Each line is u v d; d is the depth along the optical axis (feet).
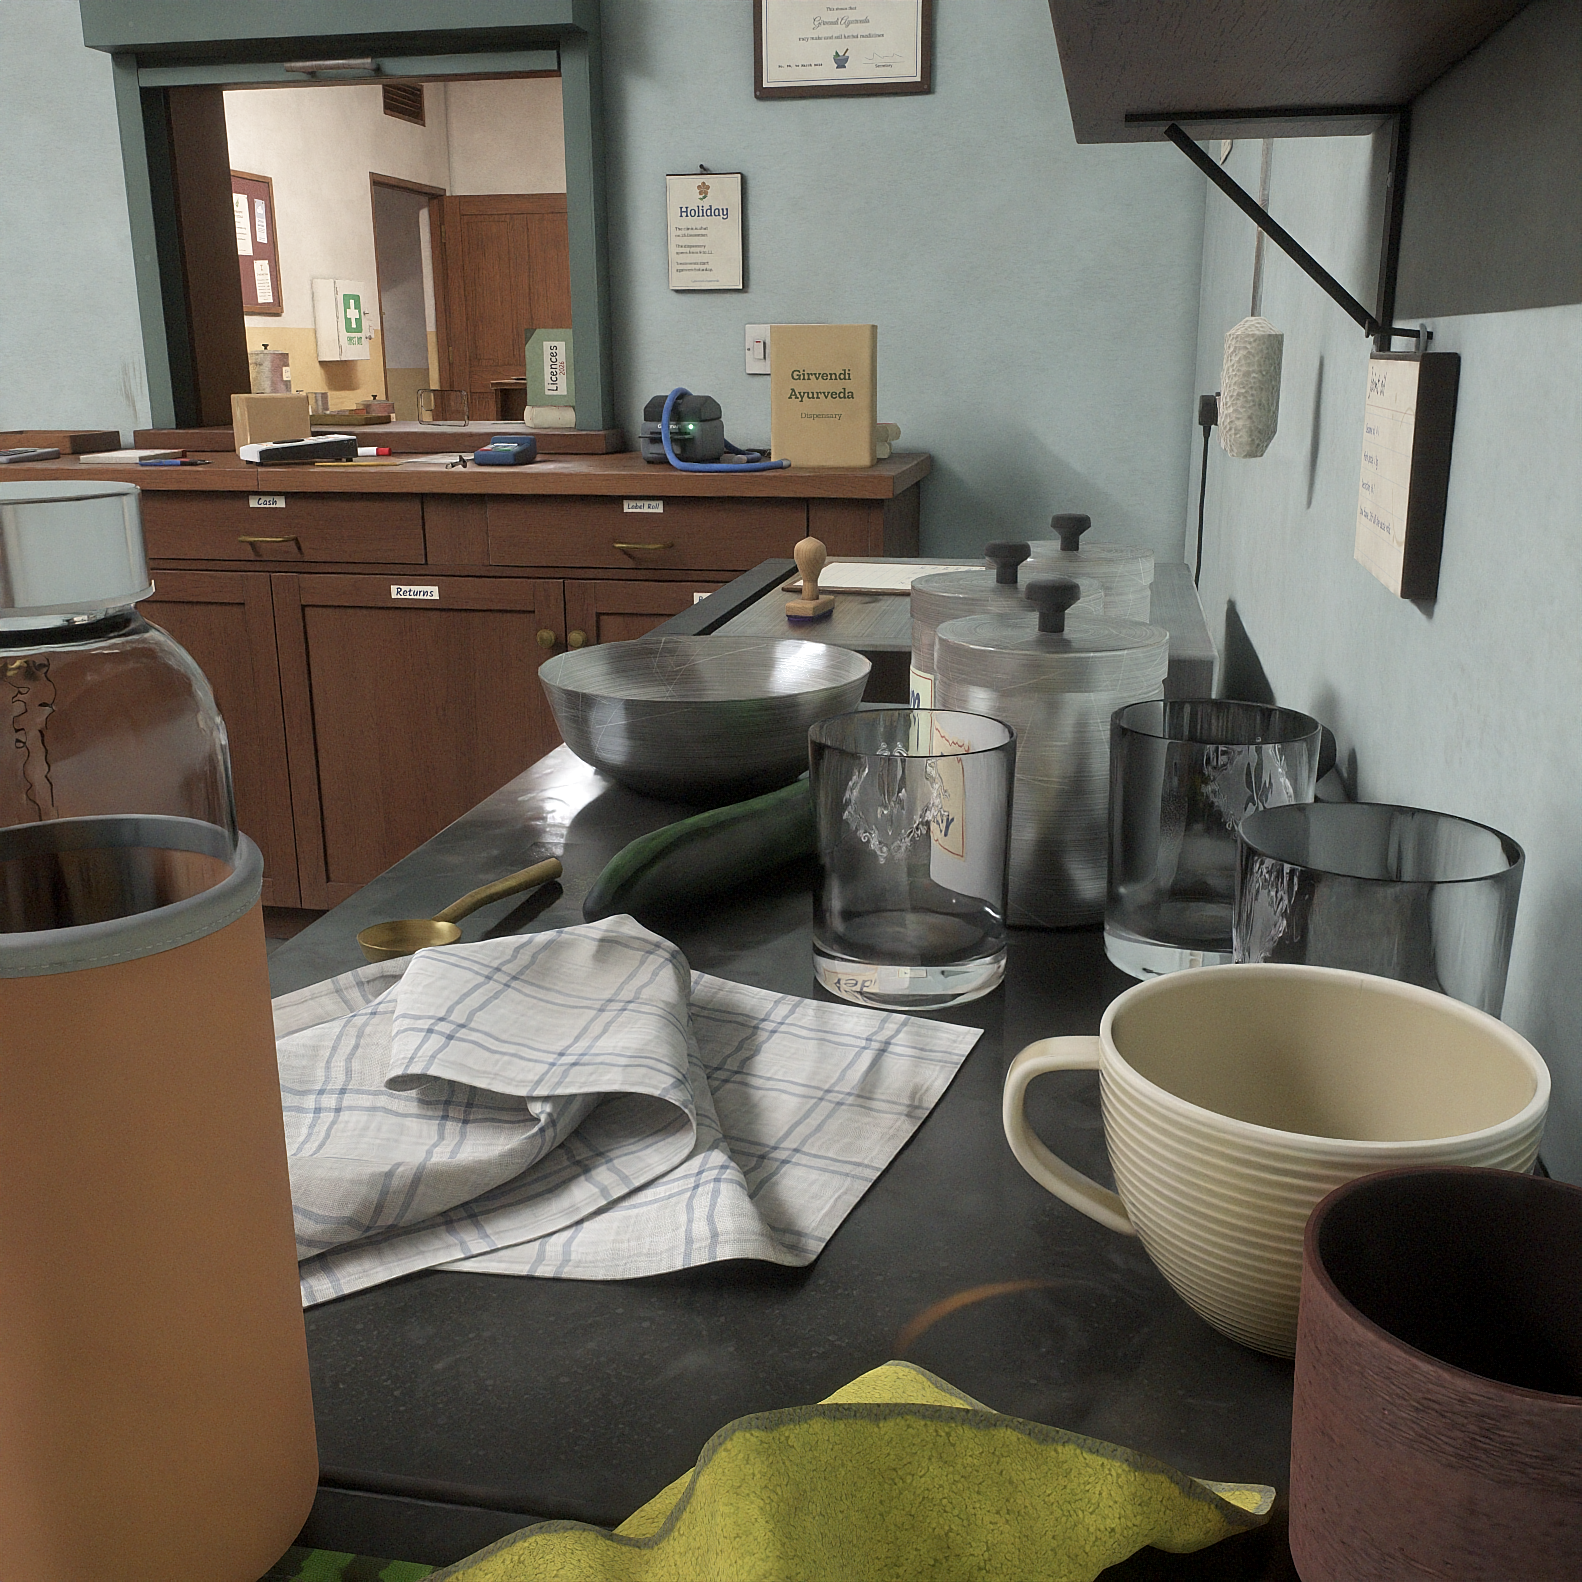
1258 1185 1.202
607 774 3.048
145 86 10.336
